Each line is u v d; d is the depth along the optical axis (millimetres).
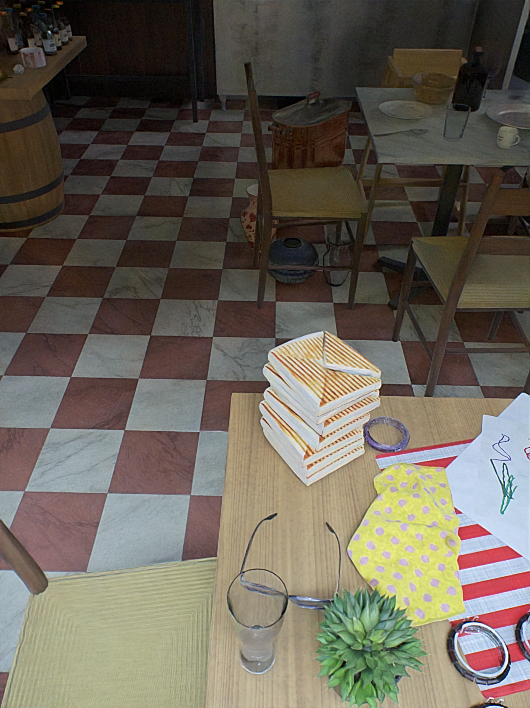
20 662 918
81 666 916
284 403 830
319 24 3909
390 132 1968
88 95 4561
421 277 2505
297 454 815
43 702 876
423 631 688
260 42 3989
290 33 3948
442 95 2155
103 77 4386
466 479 857
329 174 2376
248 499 828
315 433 794
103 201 3166
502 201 1434
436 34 3935
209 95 4543
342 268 2295
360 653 581
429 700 631
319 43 3986
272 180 2321
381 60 4050
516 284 1766
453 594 713
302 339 823
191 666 917
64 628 961
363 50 4010
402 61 2648
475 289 1744
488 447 904
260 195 2440
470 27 3903
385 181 2682
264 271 2296
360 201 2186
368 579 724
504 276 1801
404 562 742
